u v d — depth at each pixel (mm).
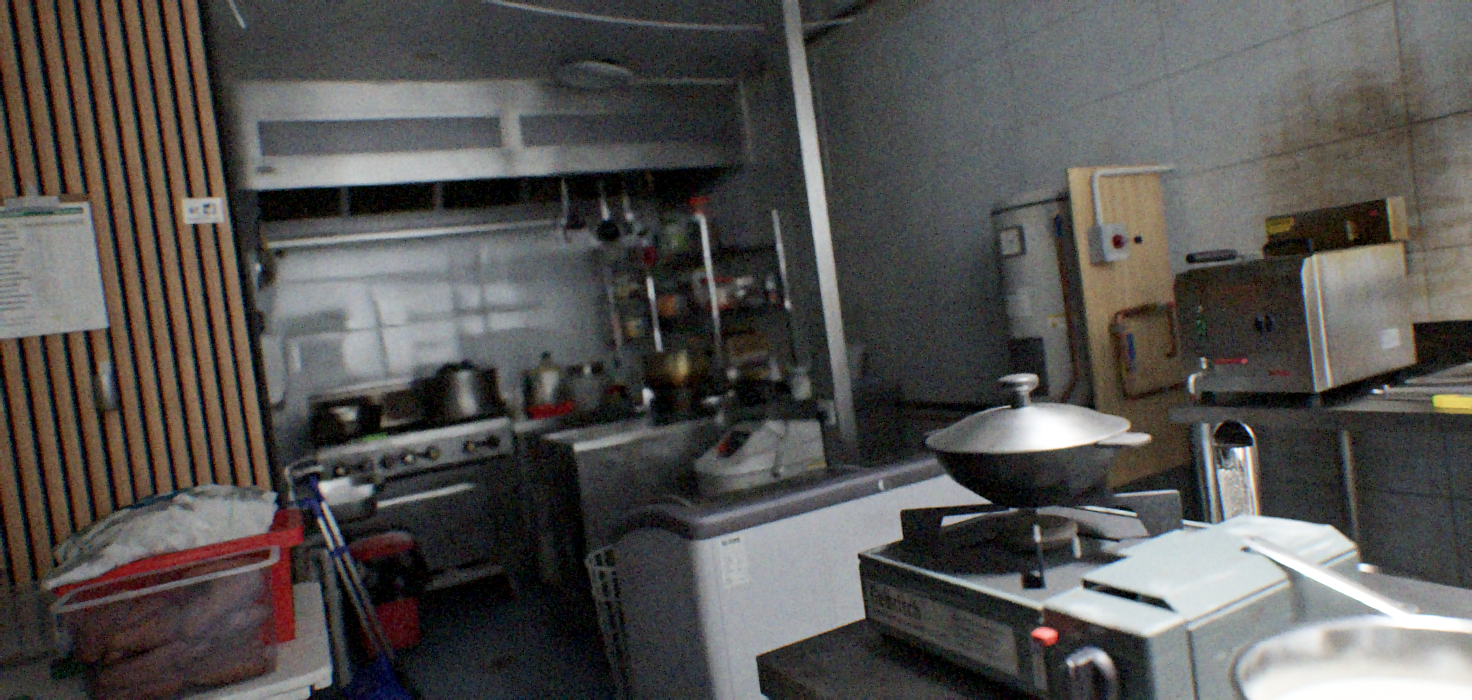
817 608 1969
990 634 714
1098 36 2774
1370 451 2235
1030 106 3057
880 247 3921
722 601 1861
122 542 1537
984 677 753
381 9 3162
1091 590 692
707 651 1865
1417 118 2045
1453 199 2005
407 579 3721
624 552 2262
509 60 3927
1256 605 634
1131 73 2689
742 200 4983
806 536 1962
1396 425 1593
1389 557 2229
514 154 4226
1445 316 2050
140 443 2074
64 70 2035
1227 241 2493
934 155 3526
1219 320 1885
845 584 2005
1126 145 2740
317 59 3568
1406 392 1690
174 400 2109
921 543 863
